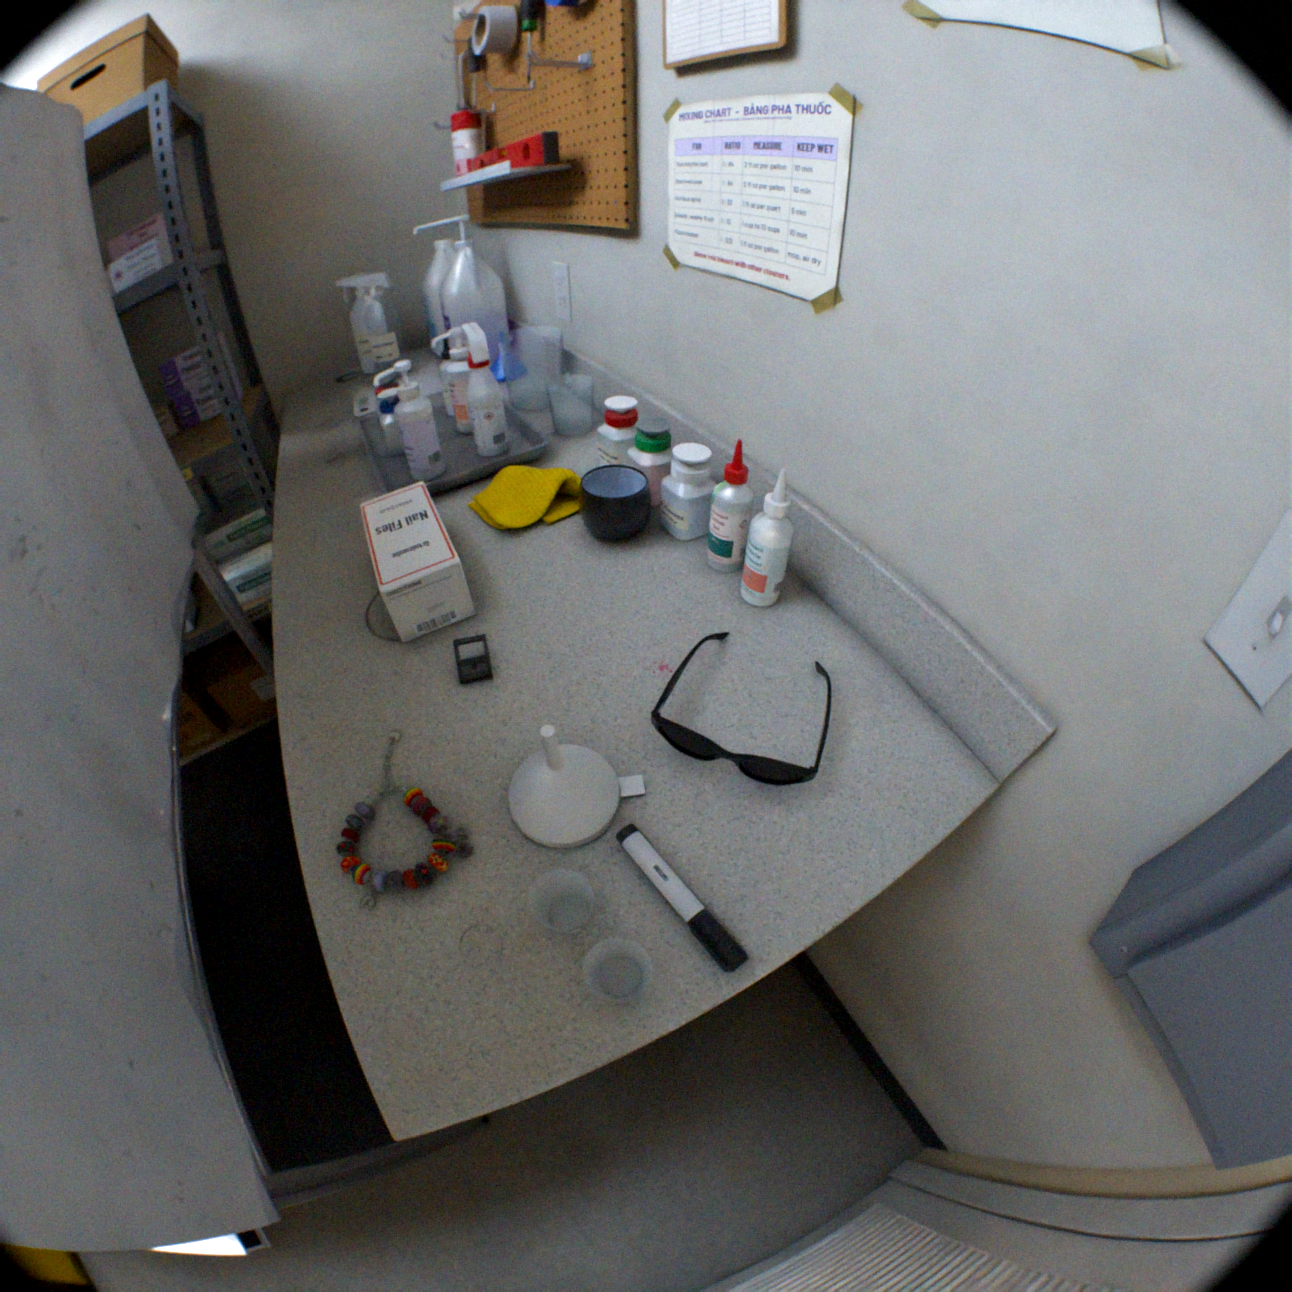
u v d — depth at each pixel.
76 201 0.256
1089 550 0.284
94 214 0.477
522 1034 0.309
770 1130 0.835
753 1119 0.857
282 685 0.508
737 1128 0.846
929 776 0.430
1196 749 0.231
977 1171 0.520
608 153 0.492
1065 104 0.109
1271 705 0.164
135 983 0.256
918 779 0.429
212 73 0.383
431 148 0.883
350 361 1.230
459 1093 0.277
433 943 0.350
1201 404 0.160
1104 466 0.248
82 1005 0.176
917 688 0.486
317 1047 0.763
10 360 0.219
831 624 0.551
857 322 0.382
